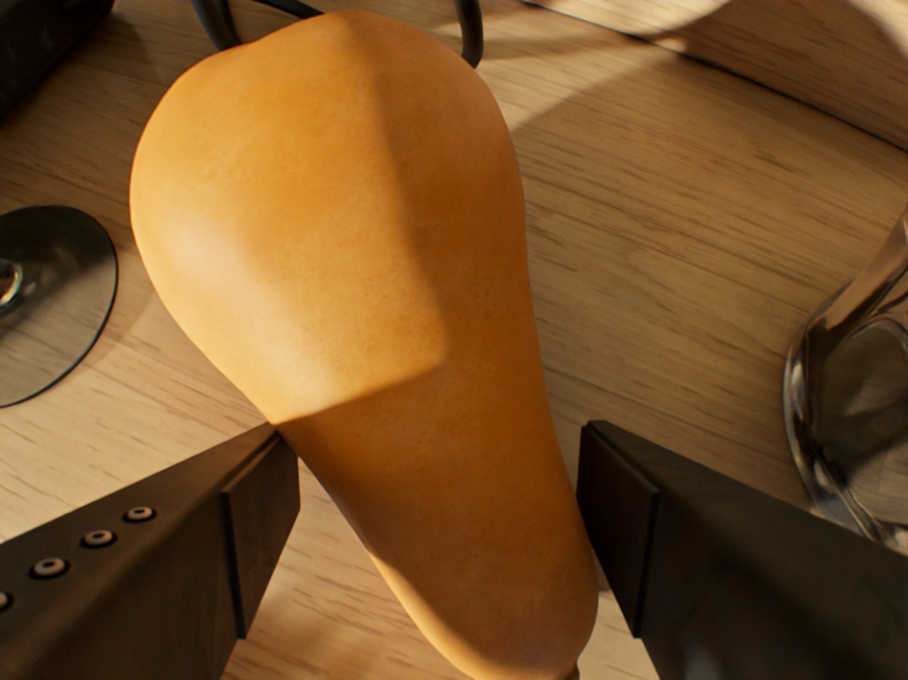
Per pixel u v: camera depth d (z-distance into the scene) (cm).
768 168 15.2
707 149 15.3
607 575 8.4
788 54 15.2
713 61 16.6
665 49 17.1
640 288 13.4
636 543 7.2
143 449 11.4
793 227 14.4
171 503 5.9
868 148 15.9
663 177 14.8
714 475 6.9
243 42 16.5
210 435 11.6
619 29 17.1
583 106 15.8
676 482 6.7
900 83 14.1
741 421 12.1
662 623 6.4
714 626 5.1
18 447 11.2
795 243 14.2
